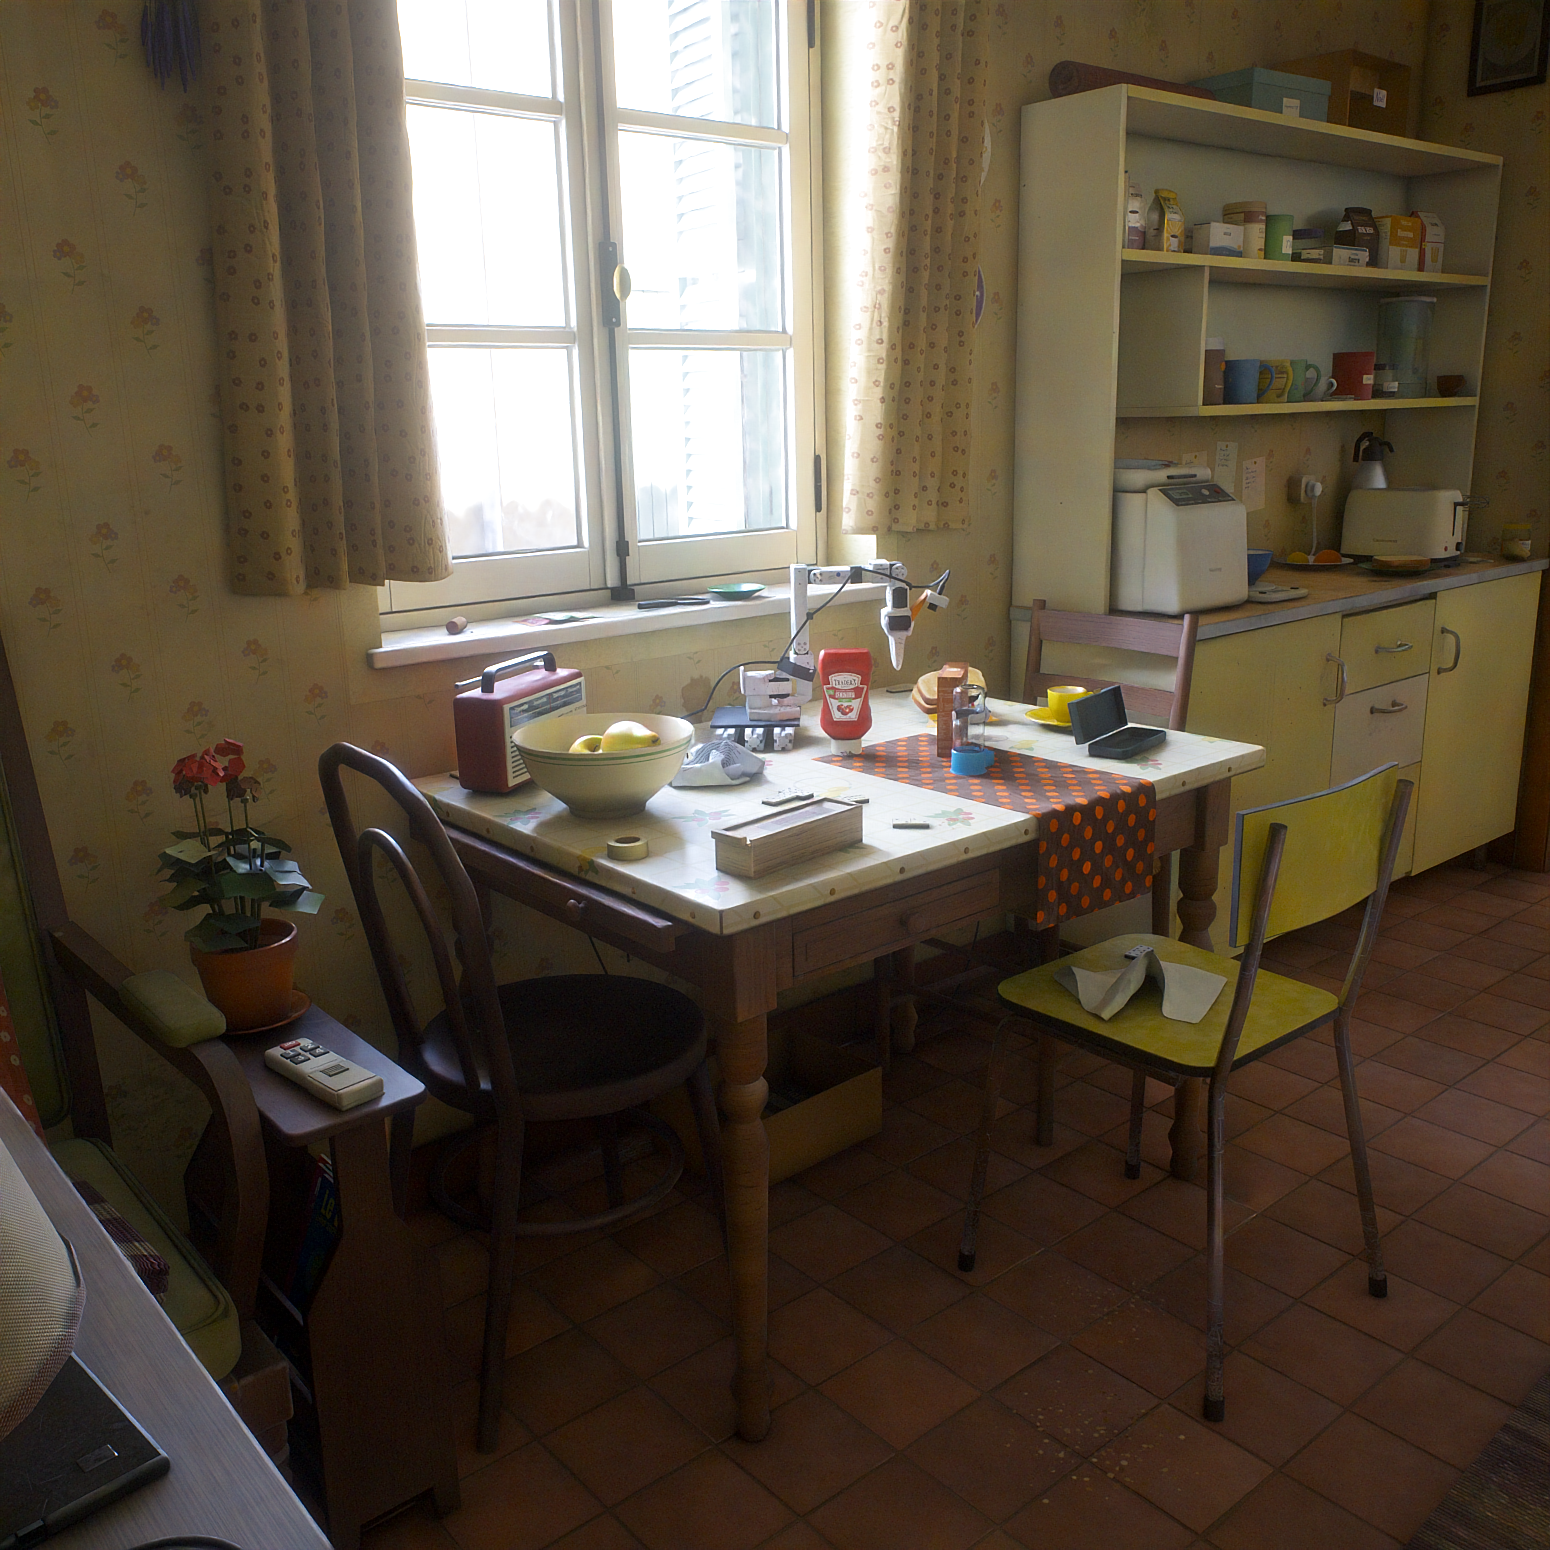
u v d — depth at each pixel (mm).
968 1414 1882
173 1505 667
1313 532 3738
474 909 1655
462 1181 2440
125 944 2017
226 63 1819
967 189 2664
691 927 1689
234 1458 696
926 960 3126
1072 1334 2039
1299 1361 1971
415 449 2067
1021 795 2014
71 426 1859
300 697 2118
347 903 2224
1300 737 3117
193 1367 763
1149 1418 1868
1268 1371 1952
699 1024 1999
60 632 1893
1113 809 2008
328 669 2138
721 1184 2002
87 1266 857
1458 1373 1941
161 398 1923
